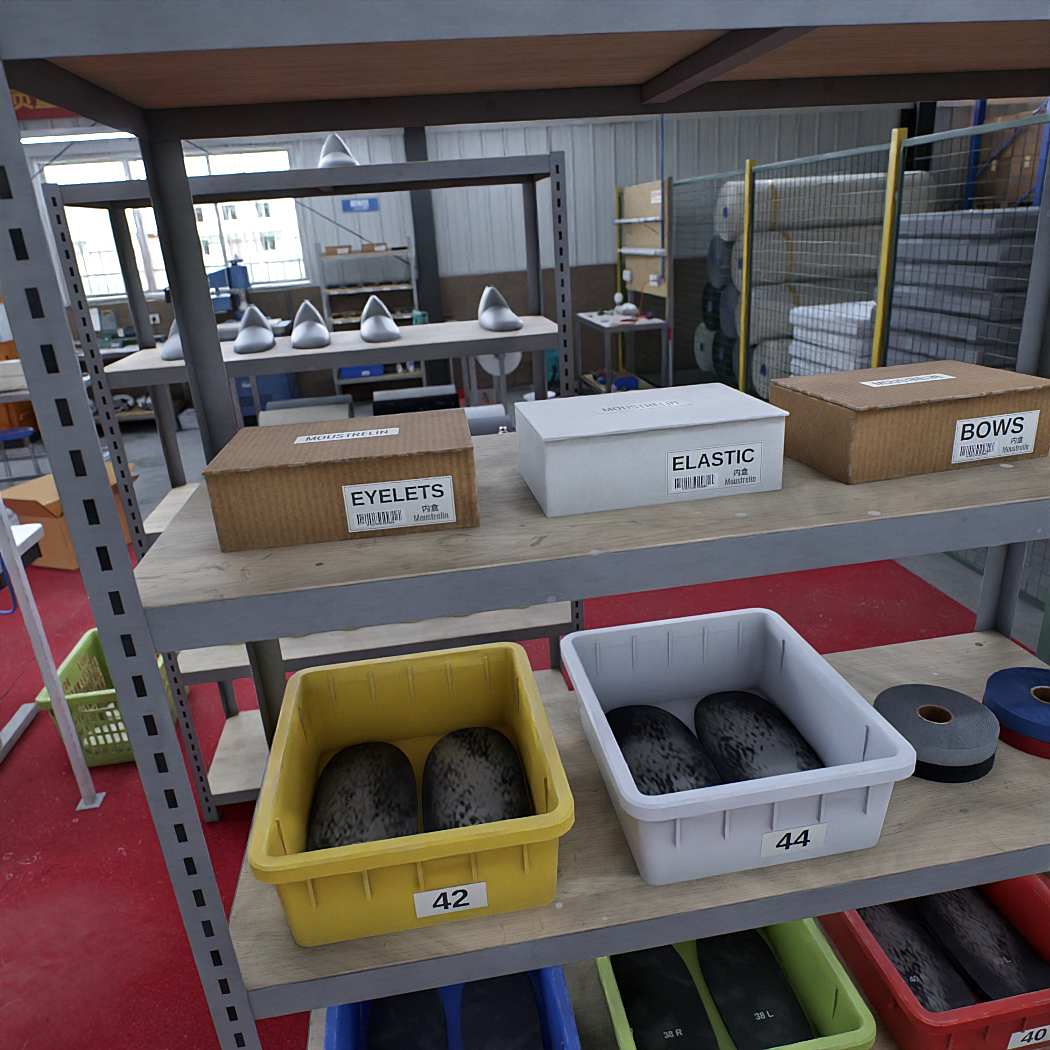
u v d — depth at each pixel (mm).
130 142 7307
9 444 7341
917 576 3626
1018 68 1000
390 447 720
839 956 1233
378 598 646
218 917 730
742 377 5536
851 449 767
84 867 2234
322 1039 1160
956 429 786
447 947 802
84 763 2459
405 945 807
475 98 926
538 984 1217
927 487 760
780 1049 972
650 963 1225
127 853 2276
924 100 1005
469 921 830
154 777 669
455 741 1089
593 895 852
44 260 522
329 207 7852
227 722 2703
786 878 856
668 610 3475
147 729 652
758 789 806
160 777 670
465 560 666
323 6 500
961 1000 1120
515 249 8265
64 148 7241
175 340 2084
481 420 5218
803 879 853
